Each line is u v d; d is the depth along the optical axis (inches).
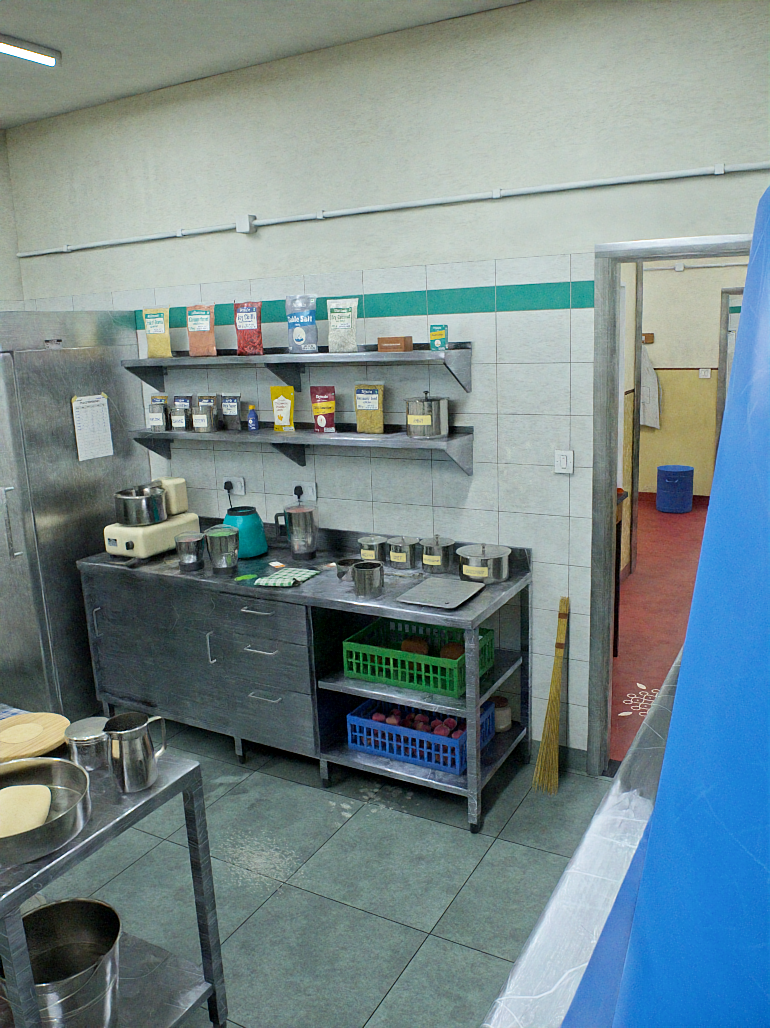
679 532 285.41
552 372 124.40
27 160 169.15
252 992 92.16
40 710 153.14
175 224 153.63
